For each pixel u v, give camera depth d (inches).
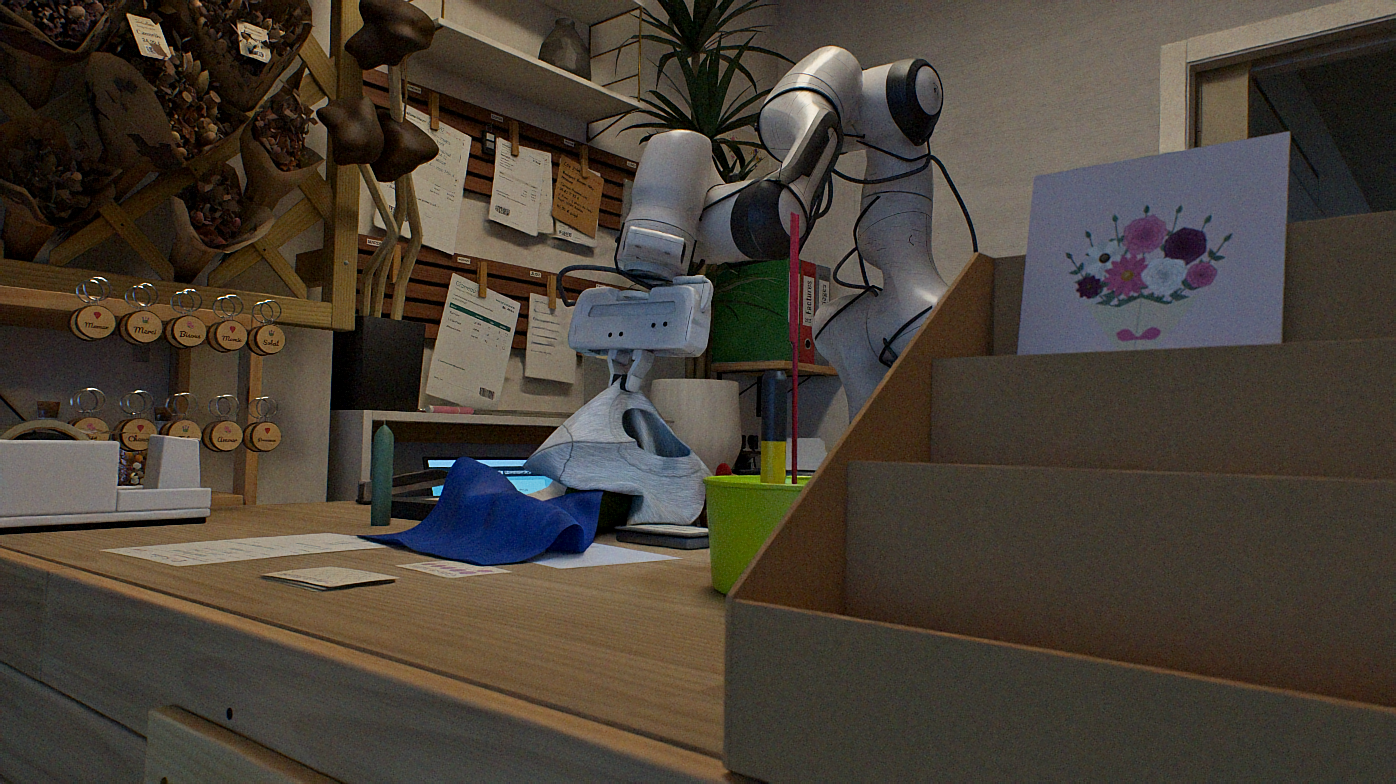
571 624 20.77
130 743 23.45
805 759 11.11
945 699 10.01
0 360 56.09
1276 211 15.31
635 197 43.15
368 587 25.28
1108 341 16.45
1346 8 87.67
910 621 13.31
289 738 18.46
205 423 64.61
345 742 17.16
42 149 51.57
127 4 52.21
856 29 121.71
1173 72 96.68
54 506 37.62
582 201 99.62
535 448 95.44
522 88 92.20
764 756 11.49
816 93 48.90
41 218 49.42
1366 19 86.66
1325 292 14.91
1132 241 16.64
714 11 96.90
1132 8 99.87
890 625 10.49
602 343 43.02
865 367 55.33
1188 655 11.03
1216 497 10.92
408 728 15.92
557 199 96.94
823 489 13.59
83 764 25.34
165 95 54.92
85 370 59.31
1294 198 129.84
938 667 10.08
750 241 42.79
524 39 95.43
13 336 56.57
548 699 14.83
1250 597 10.66
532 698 14.96
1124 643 11.48
